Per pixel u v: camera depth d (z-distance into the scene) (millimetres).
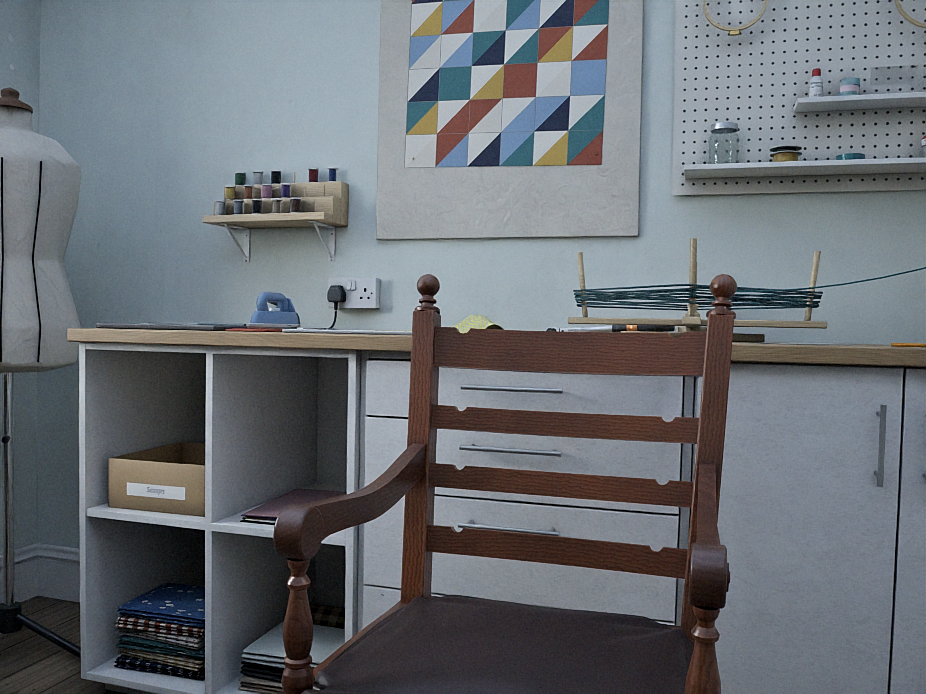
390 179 2166
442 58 2112
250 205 2199
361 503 1081
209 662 1761
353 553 1645
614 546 1240
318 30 2235
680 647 1070
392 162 2163
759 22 1873
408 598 1288
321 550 2236
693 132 1925
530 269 2073
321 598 2240
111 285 2467
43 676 1976
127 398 1978
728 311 1227
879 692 1355
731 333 1219
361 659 1009
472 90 2089
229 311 2343
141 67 2415
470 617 1113
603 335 1310
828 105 1791
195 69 2358
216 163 2344
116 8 2438
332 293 2173
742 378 1410
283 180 2279
